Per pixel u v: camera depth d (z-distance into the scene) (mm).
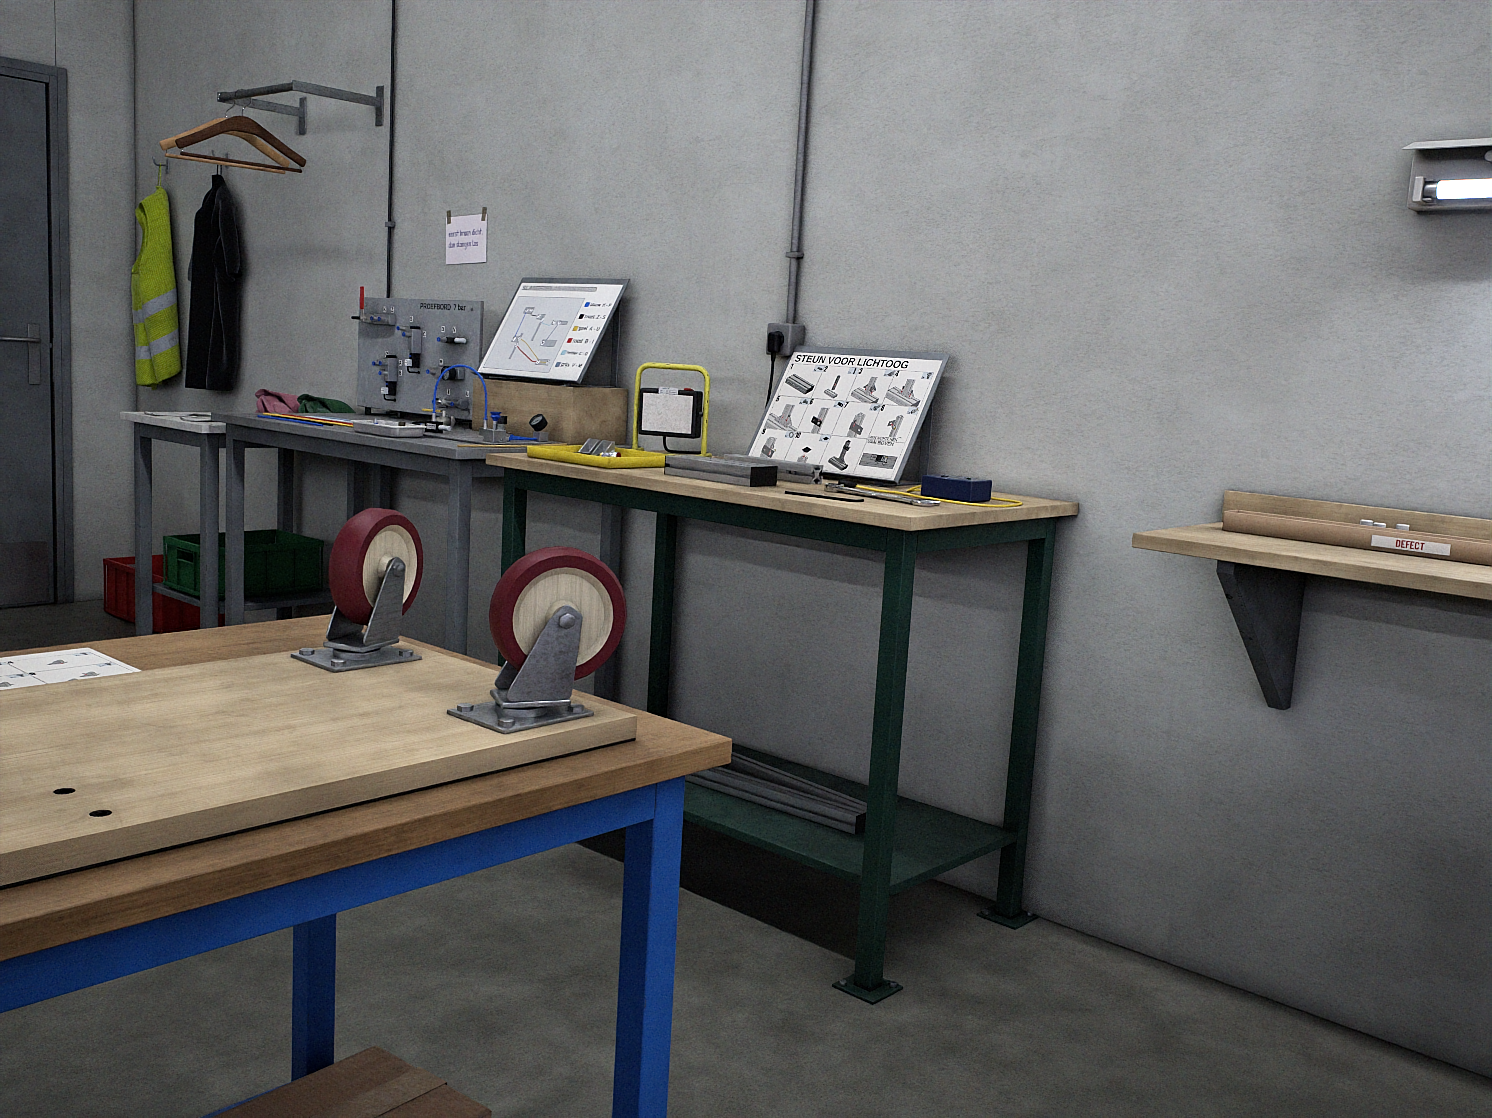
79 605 5496
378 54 4323
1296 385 2492
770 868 3123
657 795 1275
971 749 3018
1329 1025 2520
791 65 3220
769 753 3421
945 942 2780
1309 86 2440
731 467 2749
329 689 1295
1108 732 2793
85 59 5290
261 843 965
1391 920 2448
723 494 2646
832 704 3274
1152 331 2669
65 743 1086
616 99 3620
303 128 4630
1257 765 2591
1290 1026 2507
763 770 3060
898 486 2922
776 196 3278
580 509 3833
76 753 1063
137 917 879
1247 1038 2451
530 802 1117
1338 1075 2339
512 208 3938
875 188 3084
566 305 3699
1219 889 2658
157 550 5597
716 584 3502
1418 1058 2416
